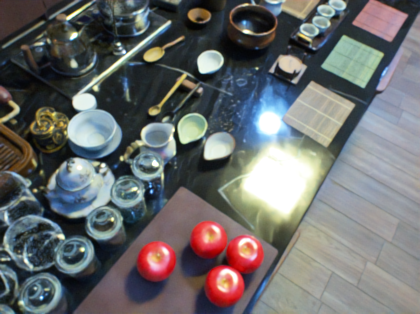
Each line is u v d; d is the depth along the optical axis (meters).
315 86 1.067
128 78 1.021
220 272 0.676
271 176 0.886
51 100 0.953
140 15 1.052
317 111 1.014
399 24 1.275
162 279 0.684
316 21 1.198
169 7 1.193
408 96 2.270
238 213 0.824
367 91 1.079
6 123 0.901
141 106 0.970
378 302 1.558
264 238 0.797
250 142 0.937
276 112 1.001
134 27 1.071
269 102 1.019
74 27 0.979
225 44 1.137
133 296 0.704
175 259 0.702
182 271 0.738
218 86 1.035
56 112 0.926
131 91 0.996
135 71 1.038
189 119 0.934
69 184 0.730
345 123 1.002
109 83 1.004
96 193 0.777
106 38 1.089
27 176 0.810
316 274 1.600
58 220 0.777
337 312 1.521
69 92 0.961
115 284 0.713
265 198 0.851
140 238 0.768
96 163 0.844
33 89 0.968
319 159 0.927
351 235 1.718
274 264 0.767
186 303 0.705
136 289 0.711
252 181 0.873
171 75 1.042
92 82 0.989
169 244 0.767
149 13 1.172
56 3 2.317
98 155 0.847
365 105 1.047
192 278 0.732
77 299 0.695
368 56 1.164
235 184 0.865
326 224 1.737
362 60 1.151
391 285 1.603
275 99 1.028
